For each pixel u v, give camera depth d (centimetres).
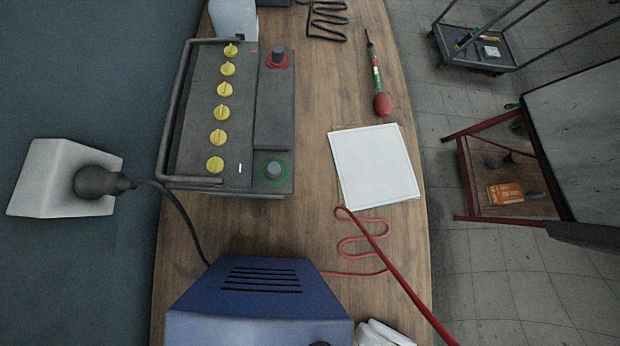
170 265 34.0
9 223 13.3
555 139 62.3
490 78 140.8
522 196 90.9
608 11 158.7
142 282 31.4
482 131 128.0
